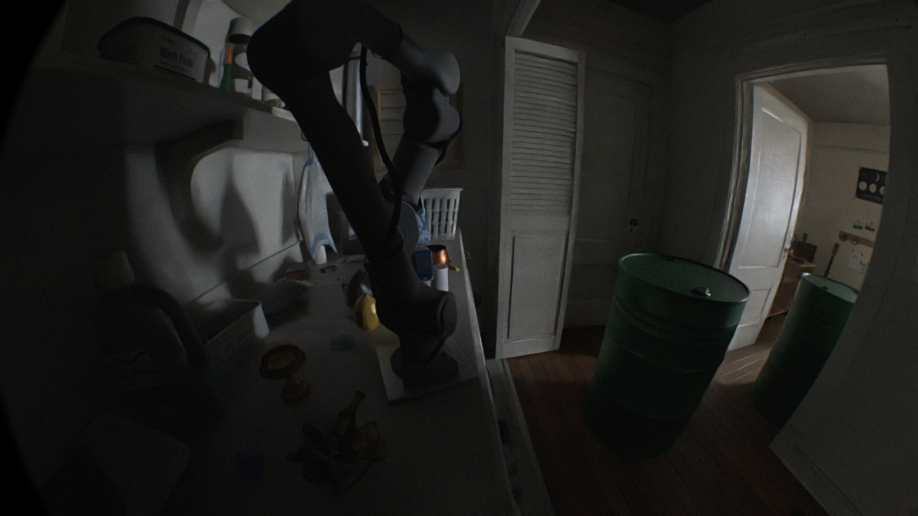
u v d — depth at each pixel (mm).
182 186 324
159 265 303
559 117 1307
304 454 189
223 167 475
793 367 909
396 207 250
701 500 718
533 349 1827
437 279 670
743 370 1474
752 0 628
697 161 1464
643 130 1653
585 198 1802
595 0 1245
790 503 509
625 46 1396
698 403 910
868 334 448
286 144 634
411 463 254
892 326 337
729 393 1294
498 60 1261
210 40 295
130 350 145
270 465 208
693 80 1309
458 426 312
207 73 331
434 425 311
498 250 1520
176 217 335
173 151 288
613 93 1534
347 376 382
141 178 237
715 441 991
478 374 413
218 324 425
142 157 229
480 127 1442
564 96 1270
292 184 838
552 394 1475
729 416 1122
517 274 1585
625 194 1830
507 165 1337
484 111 1410
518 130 1301
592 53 1392
